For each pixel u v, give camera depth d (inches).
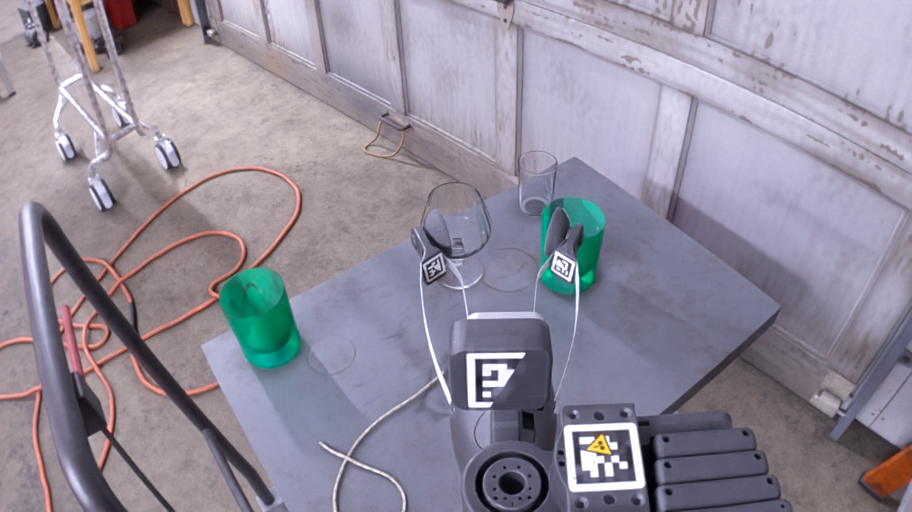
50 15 136.86
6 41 141.47
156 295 68.22
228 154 87.57
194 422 33.40
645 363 31.15
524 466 10.37
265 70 105.84
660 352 31.58
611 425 9.88
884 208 39.79
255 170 84.28
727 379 57.37
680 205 55.82
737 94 44.66
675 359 31.21
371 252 71.77
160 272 70.89
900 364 45.59
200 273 70.49
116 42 118.42
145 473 52.06
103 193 77.33
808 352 51.80
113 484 51.01
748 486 8.94
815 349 51.45
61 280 70.63
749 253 52.40
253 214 77.57
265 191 80.78
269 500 42.33
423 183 80.30
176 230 76.19
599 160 60.64
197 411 33.19
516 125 66.41
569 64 56.72
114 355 61.57
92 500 12.39
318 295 35.36
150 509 49.44
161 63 113.01
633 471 9.27
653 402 29.49
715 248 55.20
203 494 50.80
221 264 71.41
